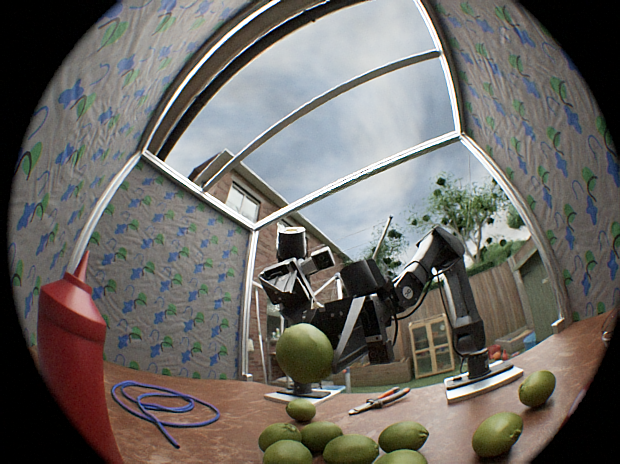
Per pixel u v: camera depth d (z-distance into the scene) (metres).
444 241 0.438
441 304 3.424
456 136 0.684
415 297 0.337
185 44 0.235
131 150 0.518
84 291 0.064
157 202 0.718
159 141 1.105
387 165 0.867
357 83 0.561
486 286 2.958
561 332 0.155
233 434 0.190
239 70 0.856
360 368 3.130
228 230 1.103
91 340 0.051
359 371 3.106
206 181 4.455
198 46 0.307
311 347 0.162
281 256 0.418
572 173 0.125
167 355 0.521
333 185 1.006
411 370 3.019
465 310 0.355
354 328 0.207
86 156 0.181
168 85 0.393
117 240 0.493
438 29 0.280
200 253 0.879
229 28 0.304
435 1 0.156
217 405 0.327
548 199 0.262
